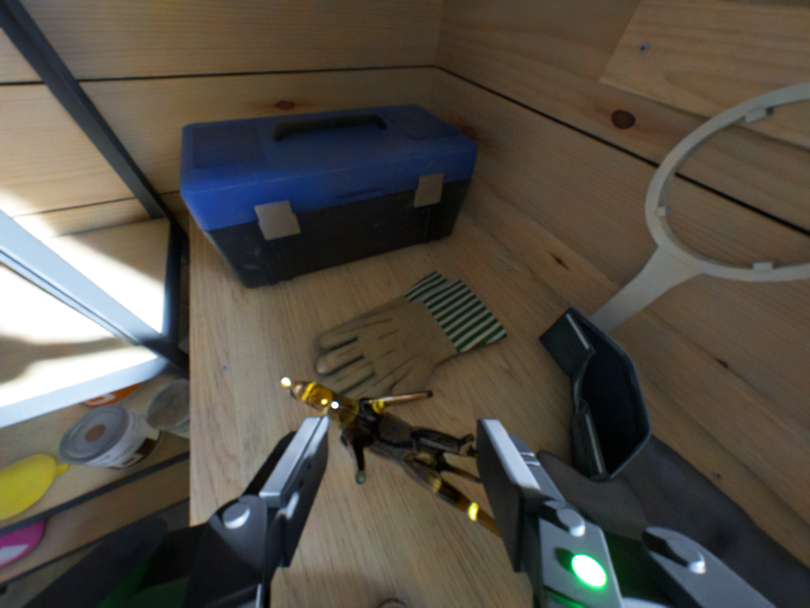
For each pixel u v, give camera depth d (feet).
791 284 0.799
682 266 0.859
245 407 1.023
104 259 1.563
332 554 0.779
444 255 1.635
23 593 2.584
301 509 0.256
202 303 1.321
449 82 1.808
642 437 0.806
